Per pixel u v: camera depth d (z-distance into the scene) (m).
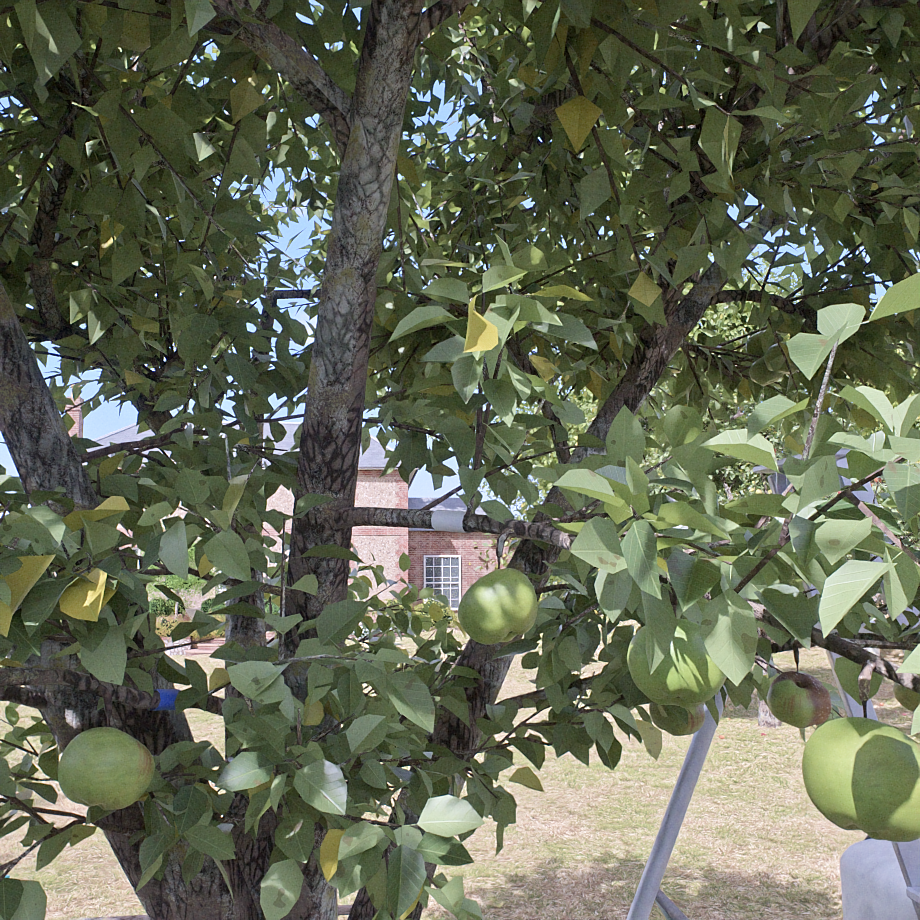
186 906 1.351
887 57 1.163
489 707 1.405
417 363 2.193
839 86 2.092
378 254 1.044
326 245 2.451
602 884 5.353
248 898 1.395
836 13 1.194
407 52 0.913
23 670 0.931
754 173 1.344
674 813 1.771
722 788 7.697
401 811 1.216
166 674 1.225
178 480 1.032
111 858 5.923
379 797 1.184
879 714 11.603
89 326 1.521
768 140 1.577
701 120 1.447
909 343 2.014
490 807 1.372
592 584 1.389
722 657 0.703
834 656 2.005
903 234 1.660
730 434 0.713
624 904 5.021
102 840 6.336
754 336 2.243
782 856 5.844
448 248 2.575
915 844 1.990
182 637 1.121
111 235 1.306
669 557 0.711
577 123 1.030
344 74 1.297
